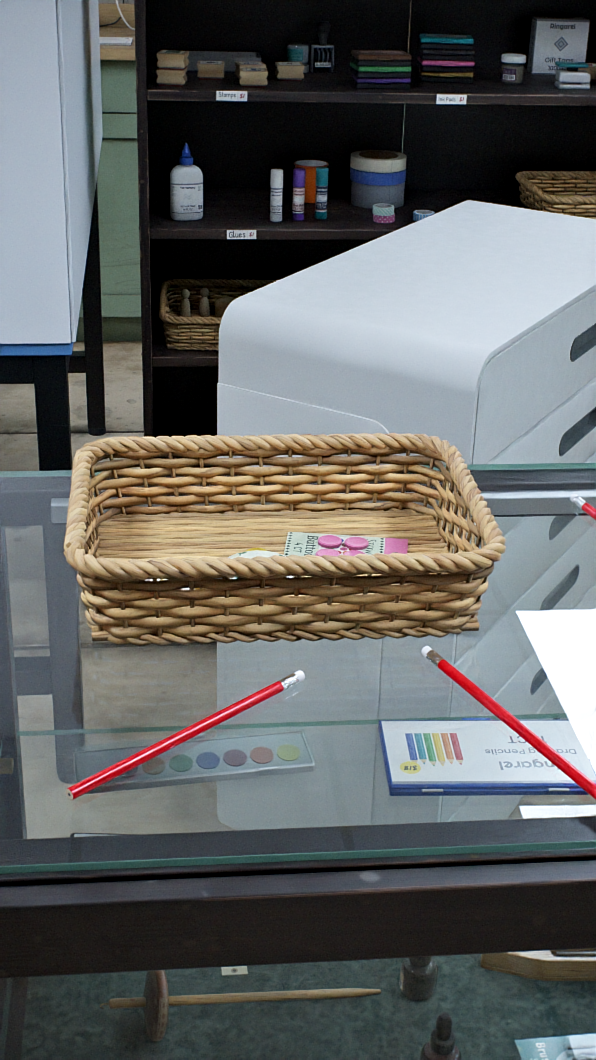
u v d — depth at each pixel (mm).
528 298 1887
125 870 755
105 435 3709
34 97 1826
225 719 873
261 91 2485
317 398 1791
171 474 1122
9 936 738
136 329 4410
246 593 942
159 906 739
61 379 2016
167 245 2948
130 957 752
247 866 761
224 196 2834
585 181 2896
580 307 1928
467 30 2817
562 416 1979
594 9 2824
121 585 930
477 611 983
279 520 1124
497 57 2847
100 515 1114
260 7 2758
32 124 1841
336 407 1780
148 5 2736
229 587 936
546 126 2918
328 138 2884
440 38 2606
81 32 2367
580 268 2034
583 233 2227
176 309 2942
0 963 745
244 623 958
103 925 741
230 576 925
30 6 1777
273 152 2885
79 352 3631
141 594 935
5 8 1775
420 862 770
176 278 2981
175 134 2850
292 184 2918
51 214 1895
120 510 1126
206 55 2751
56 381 2016
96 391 3650
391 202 2770
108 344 4389
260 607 950
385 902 753
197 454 1116
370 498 1147
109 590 932
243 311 1825
